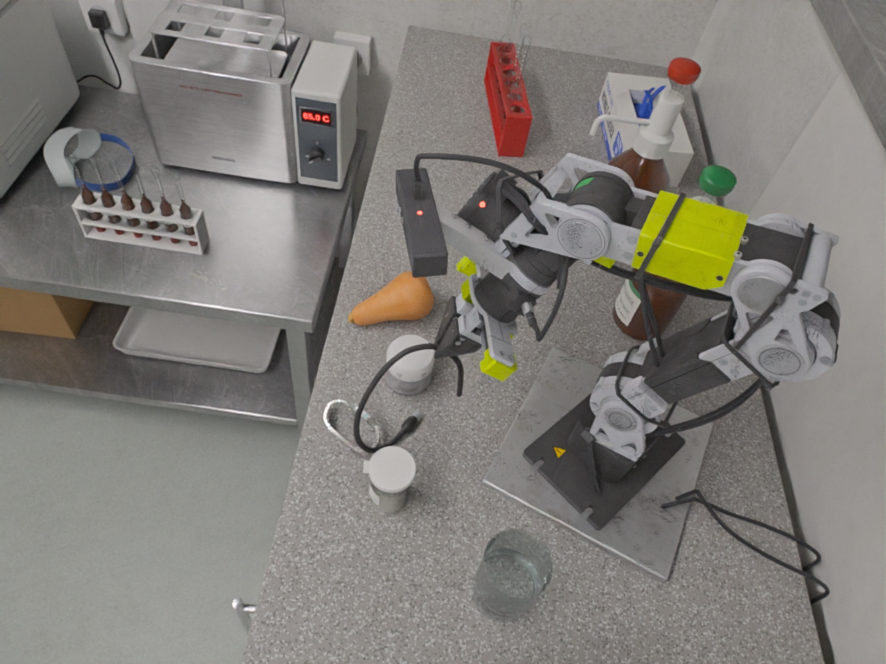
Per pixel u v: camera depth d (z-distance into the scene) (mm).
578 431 798
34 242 1331
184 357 1687
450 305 728
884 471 750
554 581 749
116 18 1526
